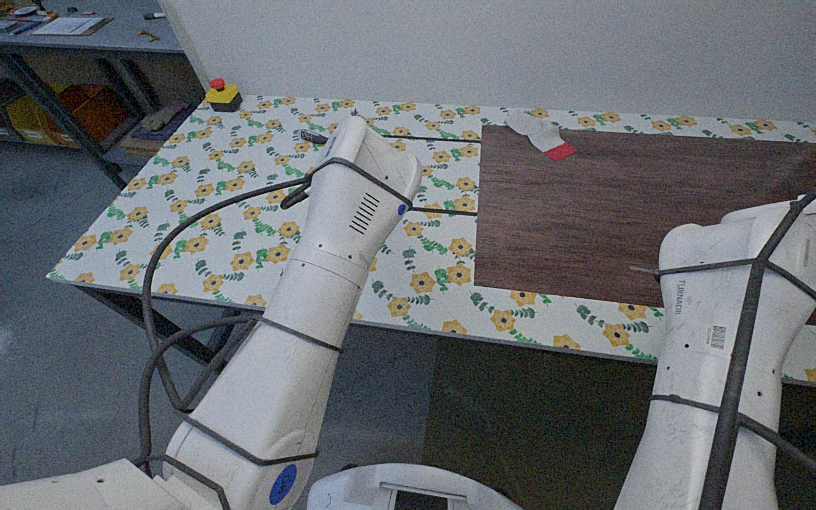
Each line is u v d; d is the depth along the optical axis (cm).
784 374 54.1
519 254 69.7
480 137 92.6
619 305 62.3
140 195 85.3
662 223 72.6
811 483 109.1
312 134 92.6
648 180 80.2
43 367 143.3
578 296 63.6
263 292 67.3
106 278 71.0
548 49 86.4
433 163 87.3
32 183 213.5
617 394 127.0
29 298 163.7
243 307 67.5
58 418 131.1
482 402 127.6
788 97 86.3
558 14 80.2
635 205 75.9
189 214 80.7
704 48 80.9
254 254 72.9
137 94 216.9
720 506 22.5
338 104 105.3
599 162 84.6
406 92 101.7
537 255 69.3
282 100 108.1
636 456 30.1
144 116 226.6
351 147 32.9
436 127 96.2
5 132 208.2
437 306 63.8
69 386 138.1
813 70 80.9
